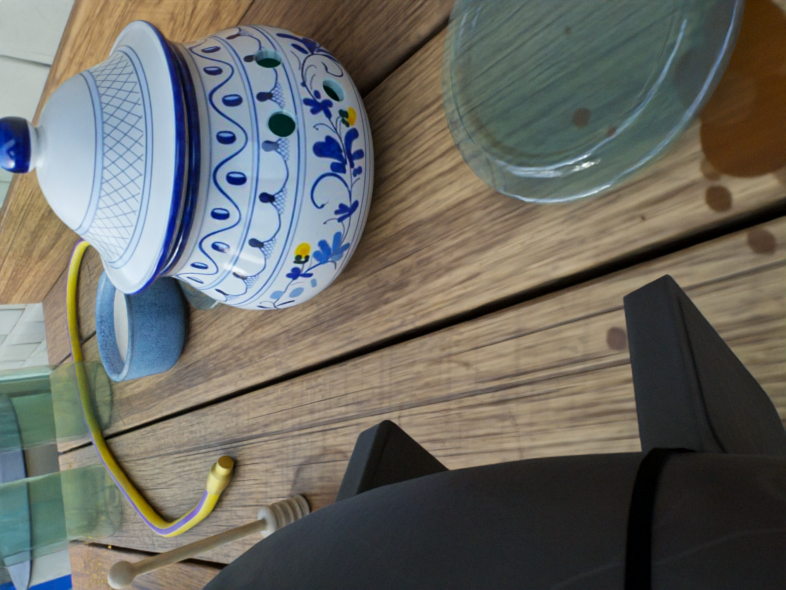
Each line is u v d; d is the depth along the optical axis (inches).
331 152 9.51
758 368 6.43
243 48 9.59
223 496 17.04
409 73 10.37
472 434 9.64
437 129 9.92
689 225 6.93
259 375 15.05
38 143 8.82
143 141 8.50
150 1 13.57
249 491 15.78
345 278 12.07
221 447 16.99
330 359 13.11
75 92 8.69
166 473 20.50
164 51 8.53
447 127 9.74
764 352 6.38
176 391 19.44
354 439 12.10
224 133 8.96
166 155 8.40
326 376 12.76
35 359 55.24
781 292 6.24
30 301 34.33
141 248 9.07
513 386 8.96
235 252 9.72
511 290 8.94
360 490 2.48
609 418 7.79
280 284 10.32
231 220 9.35
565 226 8.16
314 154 9.35
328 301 12.57
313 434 13.26
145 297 17.20
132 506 23.61
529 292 9.18
